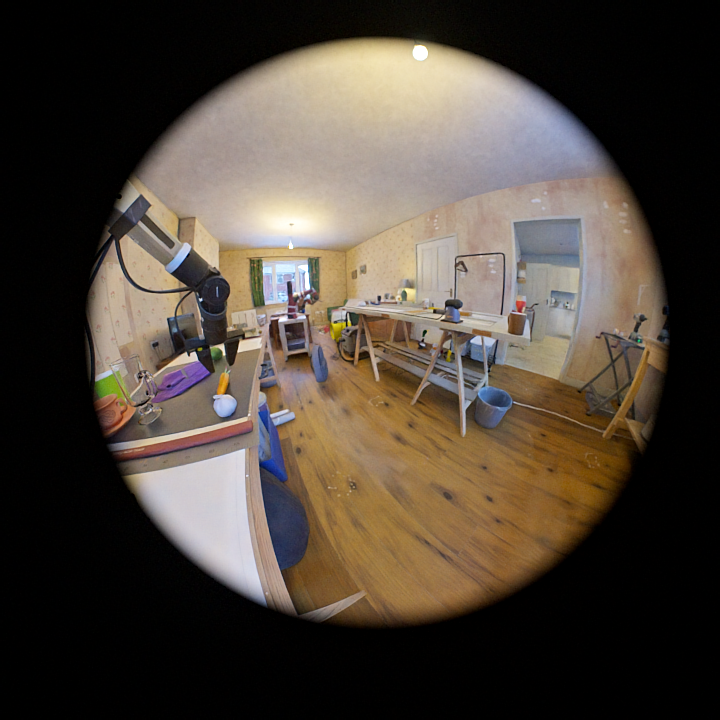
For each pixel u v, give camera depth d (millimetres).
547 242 2176
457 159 969
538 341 2636
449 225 2042
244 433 183
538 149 440
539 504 271
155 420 113
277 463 541
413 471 672
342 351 2596
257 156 730
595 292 702
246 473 120
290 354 2170
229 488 91
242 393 286
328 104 423
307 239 3426
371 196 1869
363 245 4065
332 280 4937
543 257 2970
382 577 175
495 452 673
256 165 837
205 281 167
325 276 4754
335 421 1081
